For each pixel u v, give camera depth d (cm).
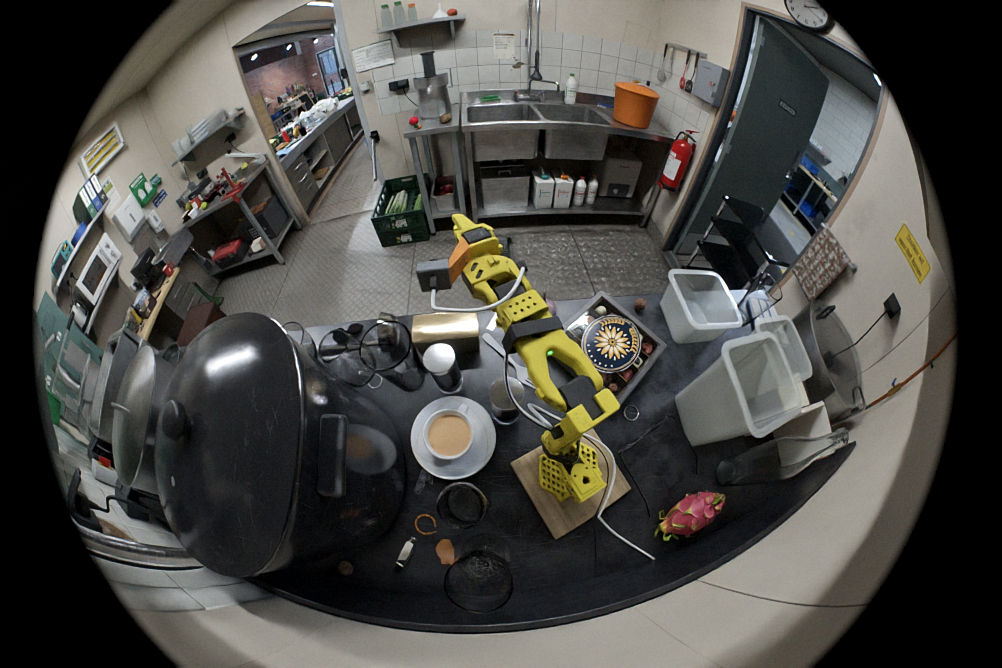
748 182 129.4
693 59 90.0
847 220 41.9
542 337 29.2
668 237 189.6
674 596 21.2
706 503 31.9
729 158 116.8
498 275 33.1
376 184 268.9
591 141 151.0
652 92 117.3
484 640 20.5
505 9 100.9
